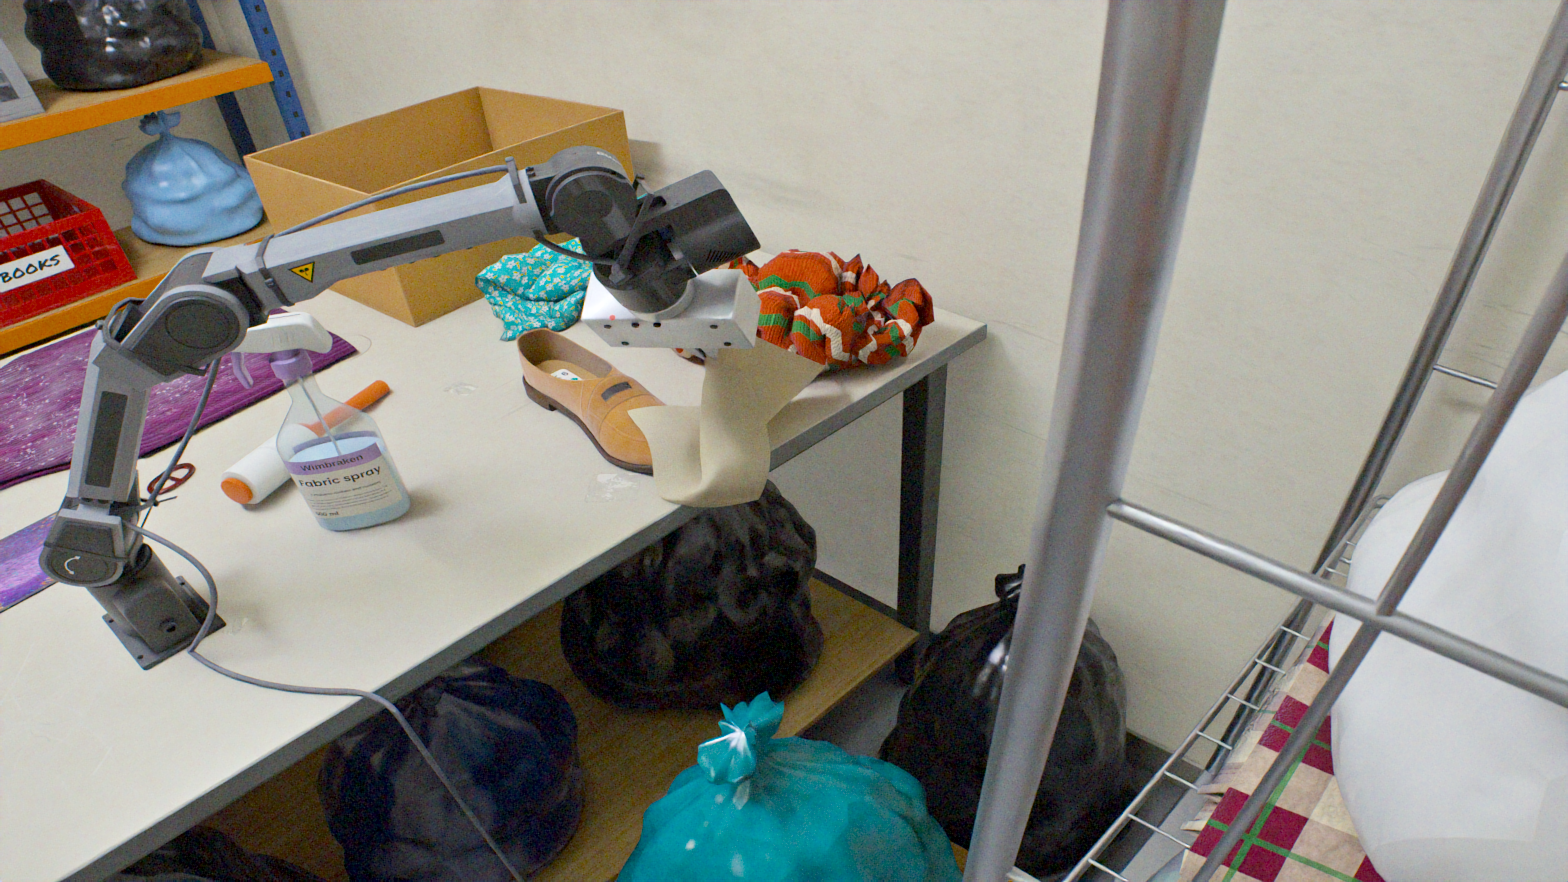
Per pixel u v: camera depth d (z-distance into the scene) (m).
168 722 0.733
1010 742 0.375
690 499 0.941
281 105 2.056
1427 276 0.855
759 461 0.955
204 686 0.765
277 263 0.628
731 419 0.935
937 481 1.409
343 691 0.756
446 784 0.838
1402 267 0.865
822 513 1.767
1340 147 0.838
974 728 1.211
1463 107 0.751
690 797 0.903
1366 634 0.245
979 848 0.453
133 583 0.763
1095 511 0.278
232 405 1.106
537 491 0.972
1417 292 0.870
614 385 1.013
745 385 0.923
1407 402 0.882
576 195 0.649
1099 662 1.225
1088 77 0.956
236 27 2.193
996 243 1.164
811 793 0.884
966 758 1.223
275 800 1.355
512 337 1.219
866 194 1.248
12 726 0.729
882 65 1.108
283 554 0.901
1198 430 1.134
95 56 1.793
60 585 0.868
